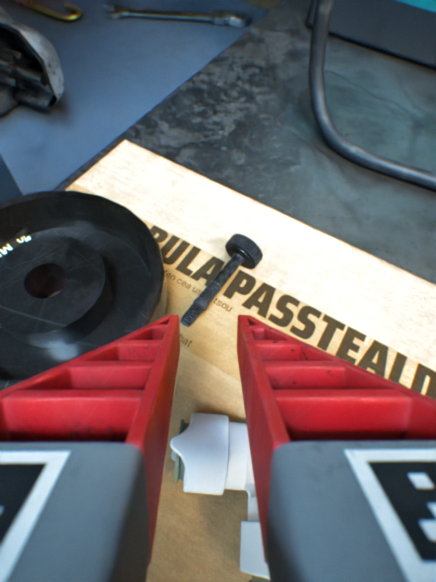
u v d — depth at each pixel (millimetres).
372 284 171
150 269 145
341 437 69
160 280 135
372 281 172
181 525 119
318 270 174
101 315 142
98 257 144
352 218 198
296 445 52
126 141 214
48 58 296
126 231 157
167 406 83
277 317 160
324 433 69
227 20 461
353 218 198
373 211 202
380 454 50
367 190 210
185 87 252
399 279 174
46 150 329
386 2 265
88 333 141
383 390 68
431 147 234
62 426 67
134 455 51
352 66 279
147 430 57
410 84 270
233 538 118
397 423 68
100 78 391
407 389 69
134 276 157
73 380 79
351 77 271
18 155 324
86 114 359
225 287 166
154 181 198
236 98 249
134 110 366
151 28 452
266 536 58
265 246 180
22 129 342
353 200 205
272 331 101
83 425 67
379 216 200
